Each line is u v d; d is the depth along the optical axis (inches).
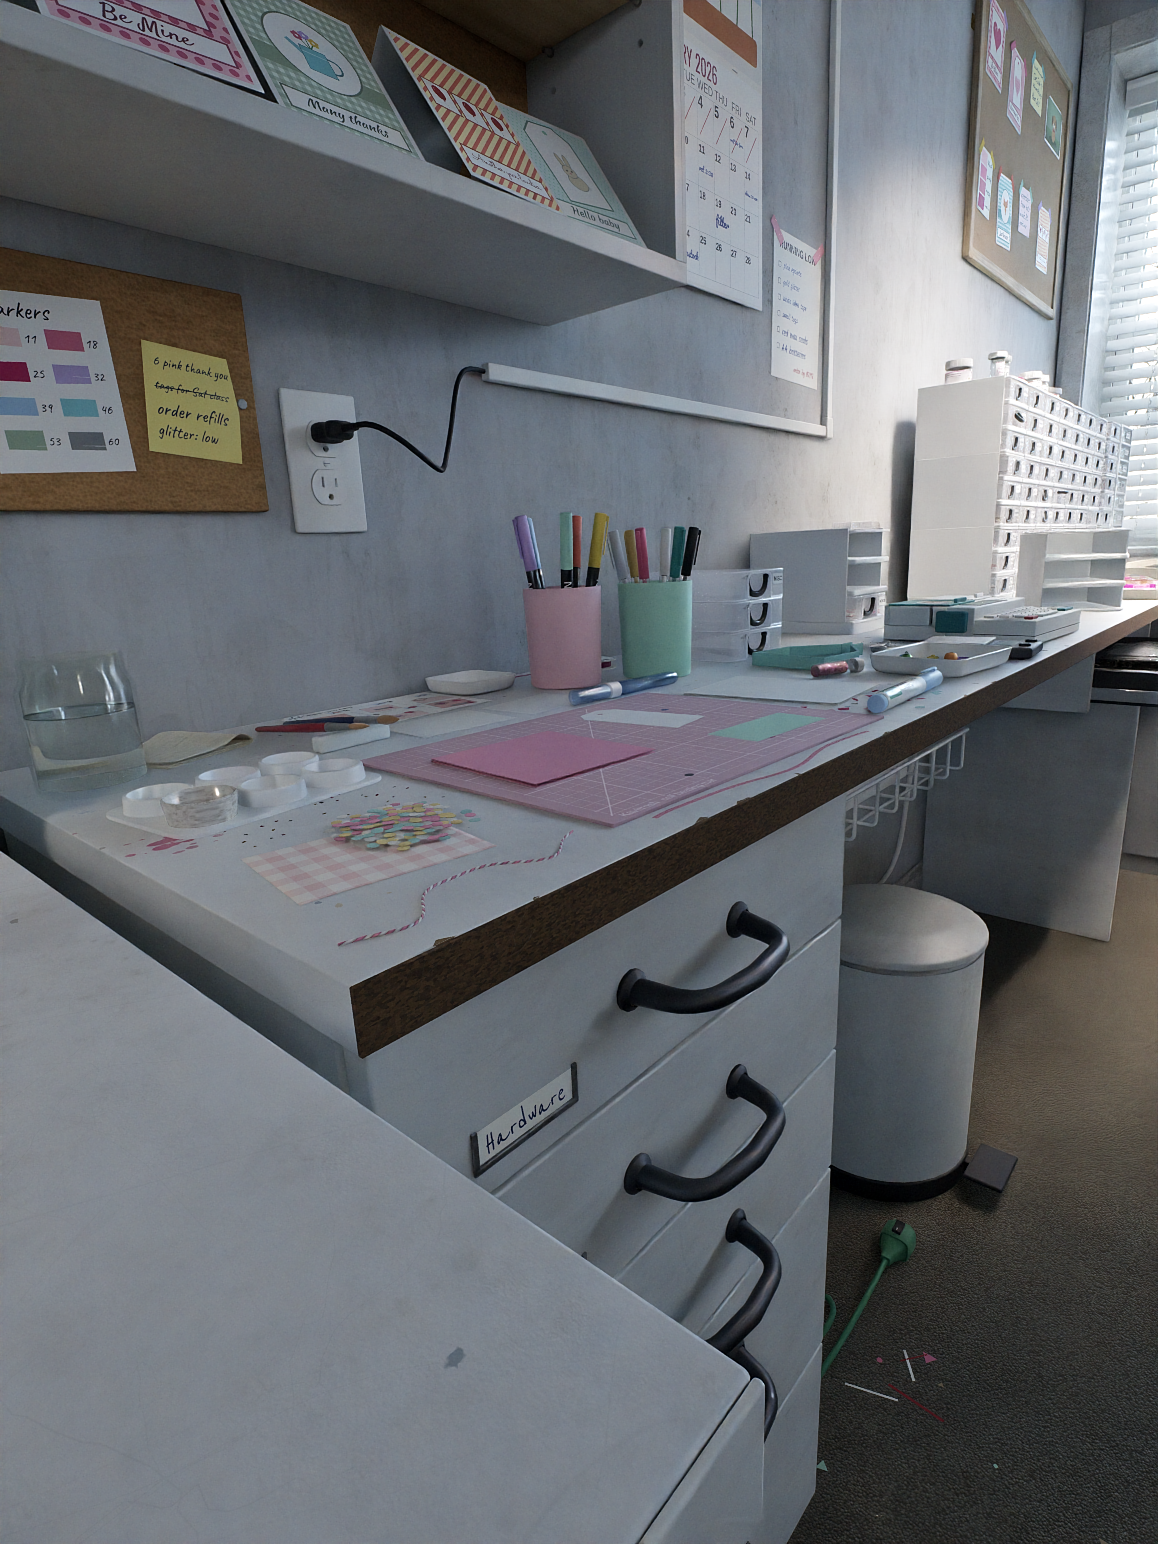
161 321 22.94
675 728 22.86
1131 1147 46.42
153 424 23.15
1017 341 81.27
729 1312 20.77
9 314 20.30
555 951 12.50
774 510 50.26
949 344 67.92
